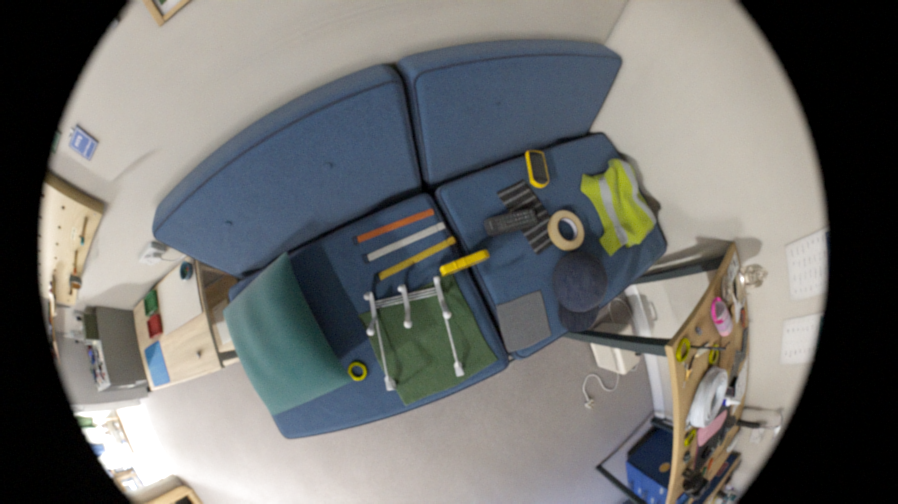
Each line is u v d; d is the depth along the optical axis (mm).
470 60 448
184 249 485
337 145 519
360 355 636
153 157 286
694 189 510
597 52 493
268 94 397
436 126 600
